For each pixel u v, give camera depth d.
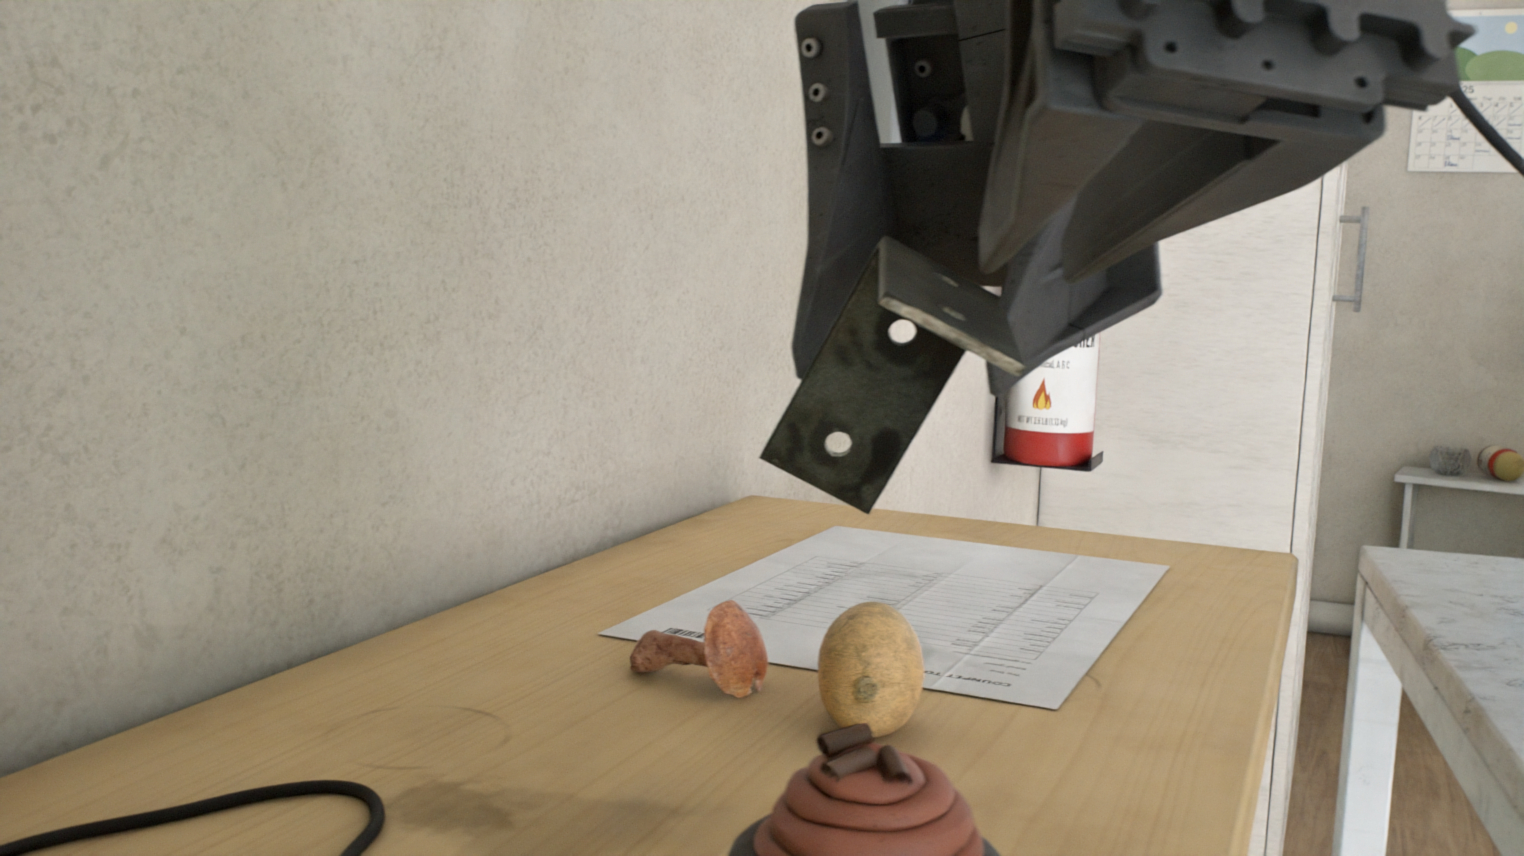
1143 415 2.017
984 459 1.754
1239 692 0.595
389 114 0.635
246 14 0.550
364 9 0.614
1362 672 0.843
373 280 0.634
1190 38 0.254
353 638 0.642
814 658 0.618
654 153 0.874
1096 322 0.435
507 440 0.747
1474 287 3.814
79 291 0.489
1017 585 0.768
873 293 0.433
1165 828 0.450
